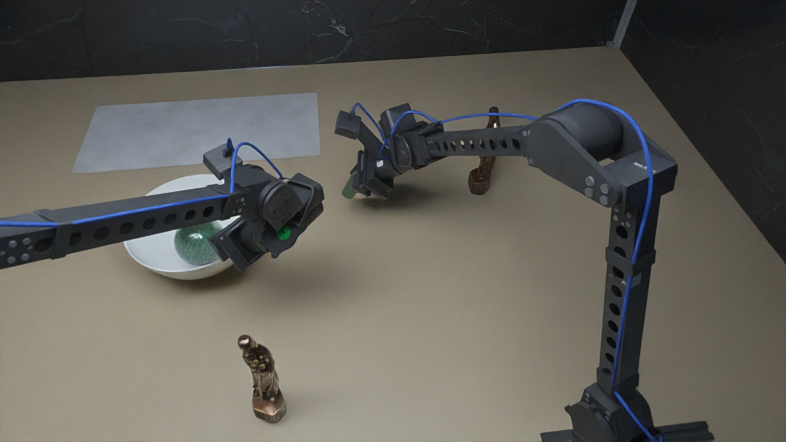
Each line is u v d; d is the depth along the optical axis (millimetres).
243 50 1554
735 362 985
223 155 806
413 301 1061
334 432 890
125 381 944
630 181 515
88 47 1488
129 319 1027
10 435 882
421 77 1579
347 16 1518
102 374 953
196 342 996
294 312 1041
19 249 469
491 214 1220
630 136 571
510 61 1642
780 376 969
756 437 896
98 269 1103
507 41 1648
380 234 1176
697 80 1355
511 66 1624
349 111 1466
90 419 900
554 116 574
